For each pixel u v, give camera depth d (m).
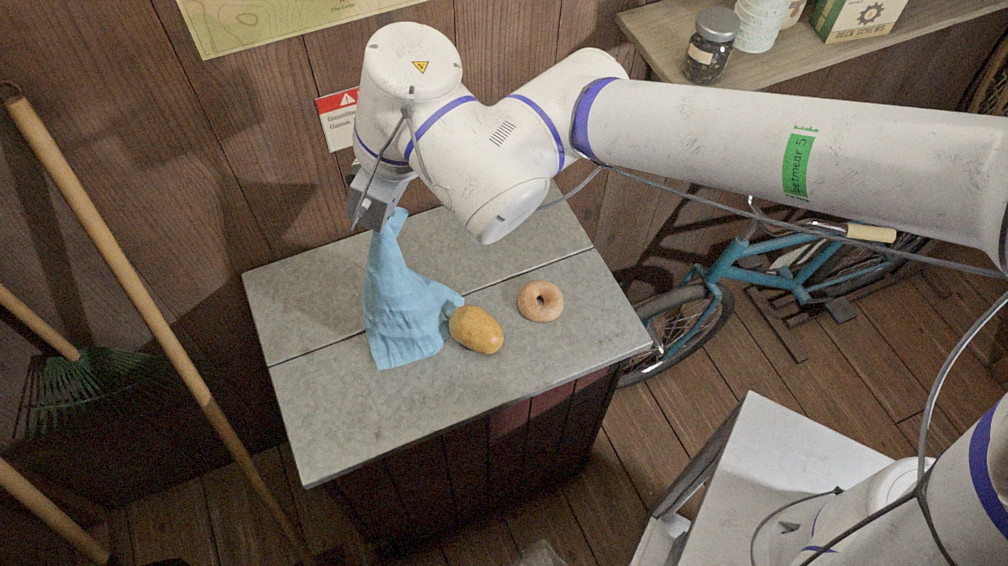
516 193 0.673
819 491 1.075
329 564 1.838
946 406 2.106
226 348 1.513
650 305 1.720
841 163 0.489
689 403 2.104
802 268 2.069
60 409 1.441
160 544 1.874
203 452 1.864
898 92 1.848
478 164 0.678
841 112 0.503
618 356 1.241
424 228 1.382
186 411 1.656
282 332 1.257
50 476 1.638
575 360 1.233
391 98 0.684
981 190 0.421
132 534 1.887
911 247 2.219
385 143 0.719
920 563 0.435
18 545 1.587
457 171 0.683
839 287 2.250
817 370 2.165
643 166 0.658
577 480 1.978
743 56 1.127
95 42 0.857
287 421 1.168
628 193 1.690
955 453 0.405
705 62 1.048
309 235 1.323
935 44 1.723
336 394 1.195
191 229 1.182
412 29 0.706
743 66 1.115
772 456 1.104
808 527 0.954
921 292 2.320
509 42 1.140
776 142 0.528
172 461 1.832
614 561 1.864
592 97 0.687
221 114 1.020
